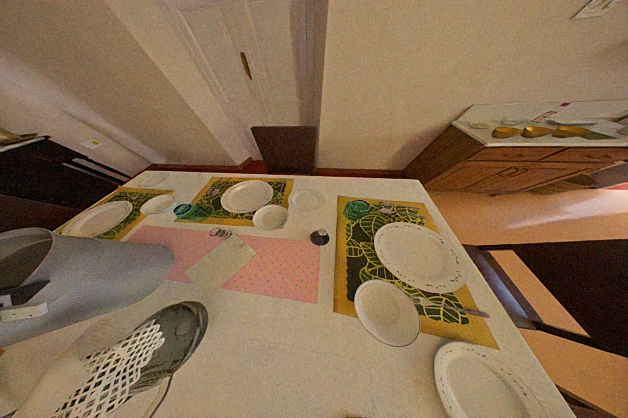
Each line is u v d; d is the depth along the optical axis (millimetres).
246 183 692
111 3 683
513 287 568
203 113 1247
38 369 310
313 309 351
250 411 256
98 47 836
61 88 1109
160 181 771
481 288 359
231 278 411
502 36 639
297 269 416
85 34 787
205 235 518
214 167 1978
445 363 273
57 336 347
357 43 708
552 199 1297
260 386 275
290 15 794
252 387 275
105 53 861
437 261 403
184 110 1177
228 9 794
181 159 1891
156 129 1418
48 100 1228
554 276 464
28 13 733
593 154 776
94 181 1333
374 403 254
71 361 173
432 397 254
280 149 821
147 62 882
